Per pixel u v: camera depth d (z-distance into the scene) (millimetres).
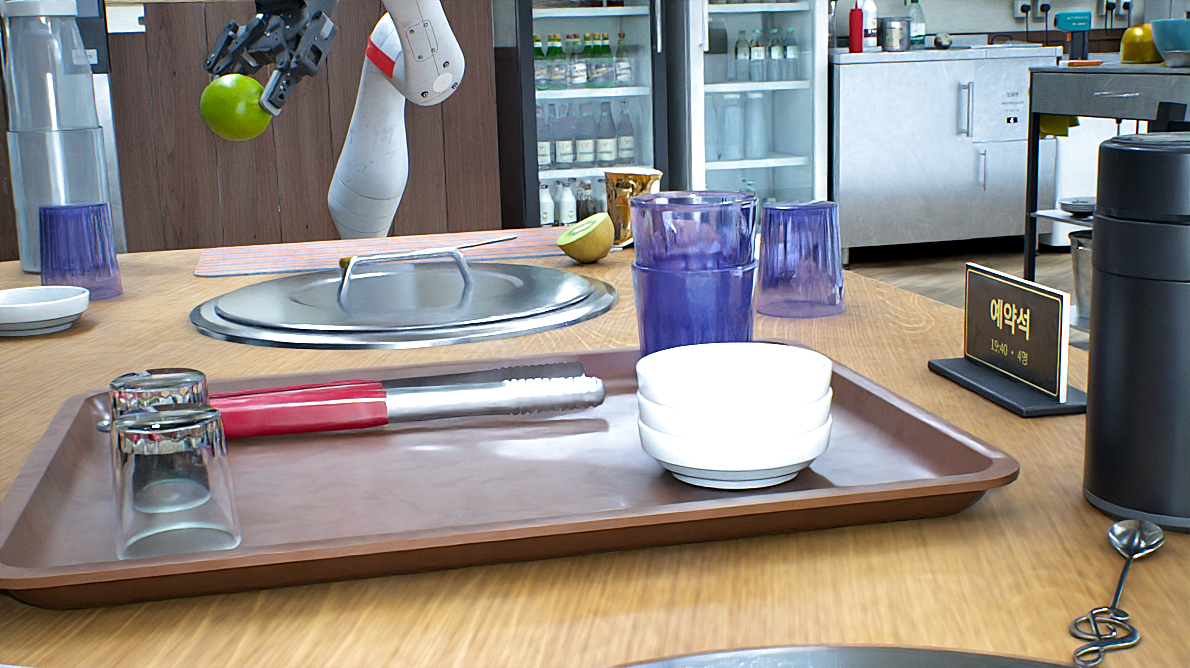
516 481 663
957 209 5813
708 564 557
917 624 494
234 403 740
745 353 698
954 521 598
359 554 529
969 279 859
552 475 670
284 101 1298
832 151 5693
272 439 749
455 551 549
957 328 994
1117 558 550
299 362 950
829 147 5718
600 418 771
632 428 748
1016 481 649
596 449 711
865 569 547
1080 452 691
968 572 541
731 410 617
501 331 1008
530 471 678
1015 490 636
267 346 1005
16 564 545
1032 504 616
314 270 1352
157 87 3602
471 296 1114
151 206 3653
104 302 1213
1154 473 573
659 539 569
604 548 566
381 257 1136
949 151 5754
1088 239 4034
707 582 539
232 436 744
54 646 498
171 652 490
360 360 950
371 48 1697
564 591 534
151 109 3608
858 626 494
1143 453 575
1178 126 1617
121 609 530
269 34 1337
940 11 6326
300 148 3720
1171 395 564
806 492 573
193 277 1337
